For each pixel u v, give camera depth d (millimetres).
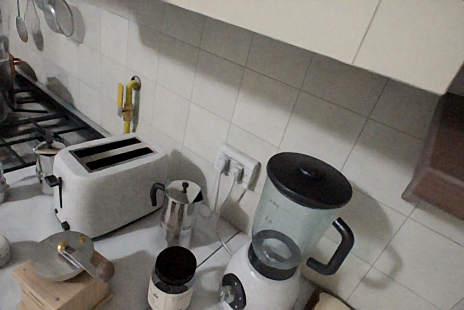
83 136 1140
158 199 806
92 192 625
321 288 738
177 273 537
